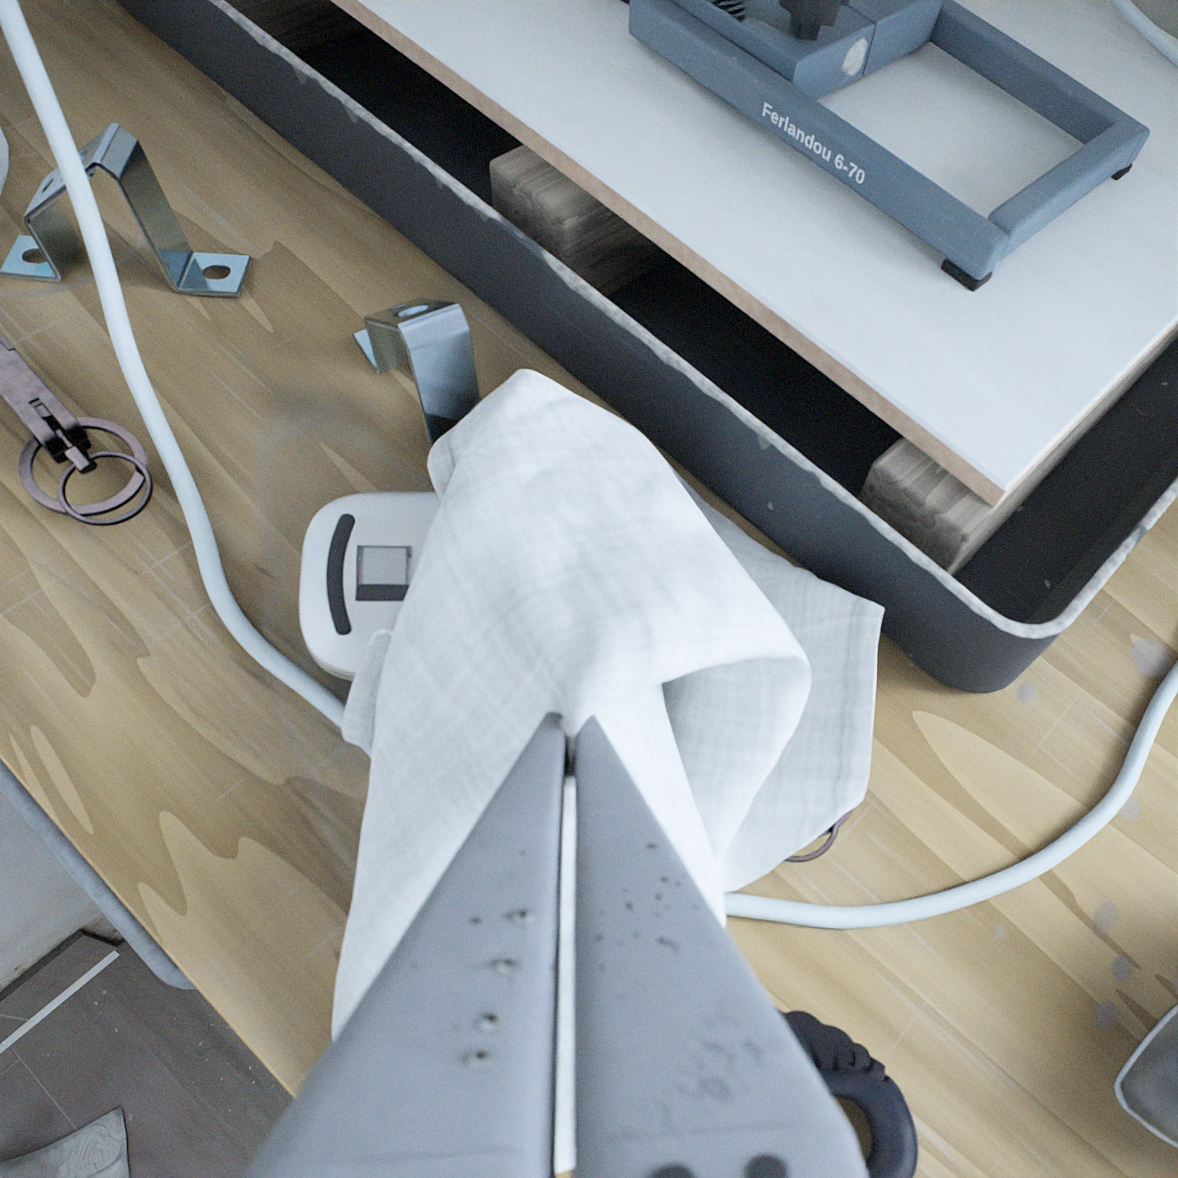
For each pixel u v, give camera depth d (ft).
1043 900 0.879
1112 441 1.140
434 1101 0.322
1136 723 0.985
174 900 0.746
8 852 2.473
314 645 0.769
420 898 0.661
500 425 0.764
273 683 0.839
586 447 0.782
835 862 0.859
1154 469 1.133
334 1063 0.336
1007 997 0.832
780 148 1.001
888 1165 0.716
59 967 3.000
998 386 0.896
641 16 0.993
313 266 1.061
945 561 0.890
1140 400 1.183
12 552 0.848
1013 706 0.966
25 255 0.989
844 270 0.930
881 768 0.909
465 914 0.421
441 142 1.166
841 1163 0.314
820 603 0.885
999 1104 0.791
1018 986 0.839
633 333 0.906
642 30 1.005
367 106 1.174
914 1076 0.789
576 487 0.745
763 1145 0.316
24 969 2.905
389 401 0.996
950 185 1.025
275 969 0.737
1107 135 1.013
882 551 0.868
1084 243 1.023
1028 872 0.867
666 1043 0.357
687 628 0.649
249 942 0.743
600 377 1.001
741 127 1.005
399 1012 0.361
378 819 0.695
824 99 1.056
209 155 1.112
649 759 0.702
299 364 0.997
